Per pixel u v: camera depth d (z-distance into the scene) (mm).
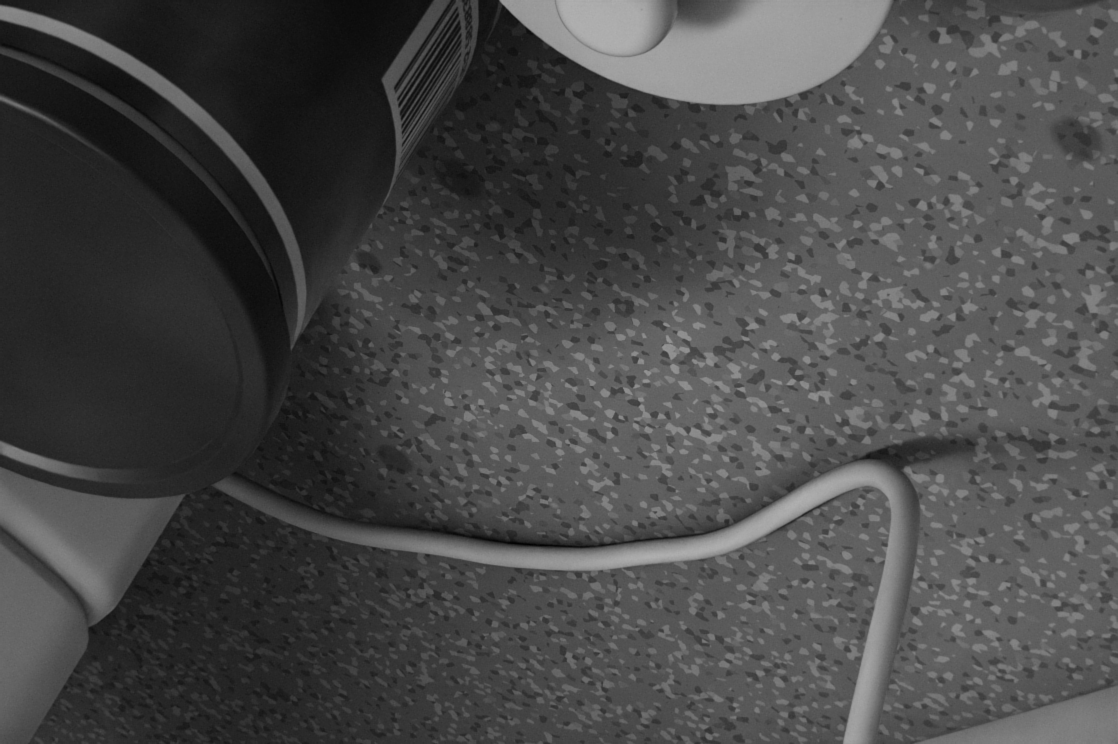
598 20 435
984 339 592
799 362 619
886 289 592
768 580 680
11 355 508
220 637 794
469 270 639
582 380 652
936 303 590
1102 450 603
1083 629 648
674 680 725
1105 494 612
